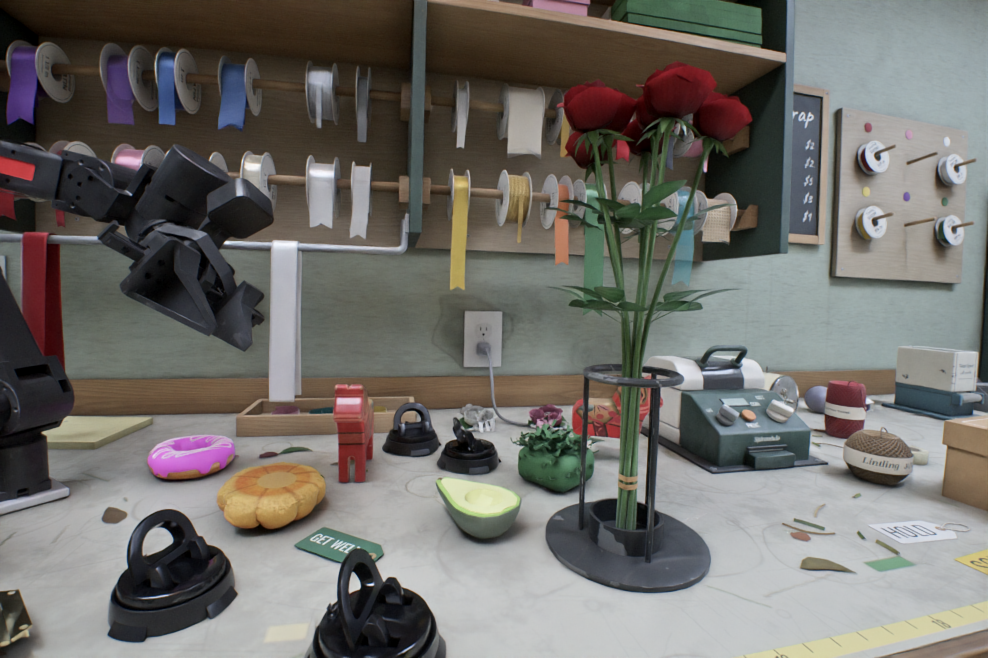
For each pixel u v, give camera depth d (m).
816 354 1.165
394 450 0.677
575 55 0.833
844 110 1.122
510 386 0.989
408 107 0.776
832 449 0.741
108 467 0.590
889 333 1.214
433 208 0.930
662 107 0.371
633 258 1.042
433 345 0.960
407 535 0.450
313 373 0.913
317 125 0.741
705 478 0.612
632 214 0.384
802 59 1.109
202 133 0.835
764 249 0.877
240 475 0.487
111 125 0.802
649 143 0.456
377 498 0.531
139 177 0.430
